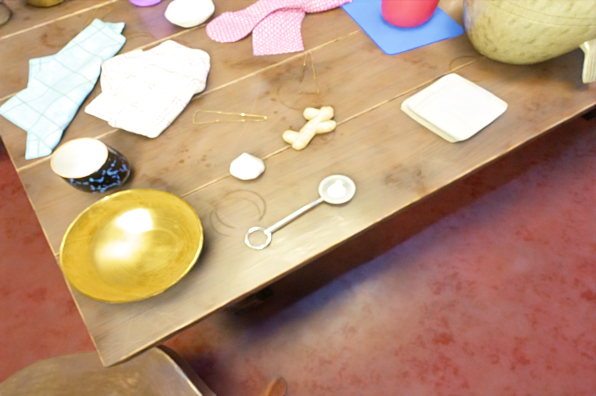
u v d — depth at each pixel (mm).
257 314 1135
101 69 575
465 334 1088
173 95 498
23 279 1212
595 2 401
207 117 522
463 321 1106
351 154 484
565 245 1208
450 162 473
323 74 554
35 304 1172
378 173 468
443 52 569
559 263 1180
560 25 431
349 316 1123
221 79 557
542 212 1267
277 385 966
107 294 373
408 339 1086
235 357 1078
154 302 399
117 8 648
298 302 1148
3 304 1175
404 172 468
